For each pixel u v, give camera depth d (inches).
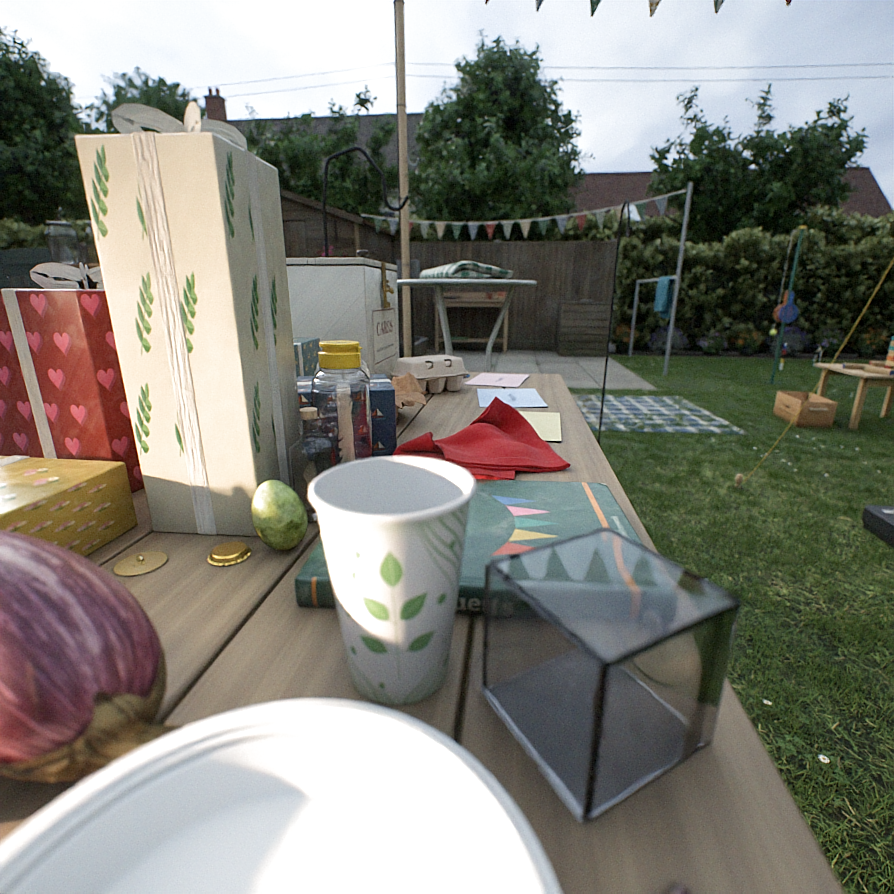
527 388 42.25
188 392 14.87
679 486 99.47
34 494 13.63
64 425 18.83
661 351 318.34
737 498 93.72
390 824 6.66
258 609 12.53
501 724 9.21
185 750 7.15
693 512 87.57
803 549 74.96
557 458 23.33
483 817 6.25
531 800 7.83
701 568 69.61
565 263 321.91
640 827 7.43
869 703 46.63
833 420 153.01
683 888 6.41
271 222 16.04
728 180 398.79
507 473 21.52
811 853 7.10
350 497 10.38
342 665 10.65
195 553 15.20
